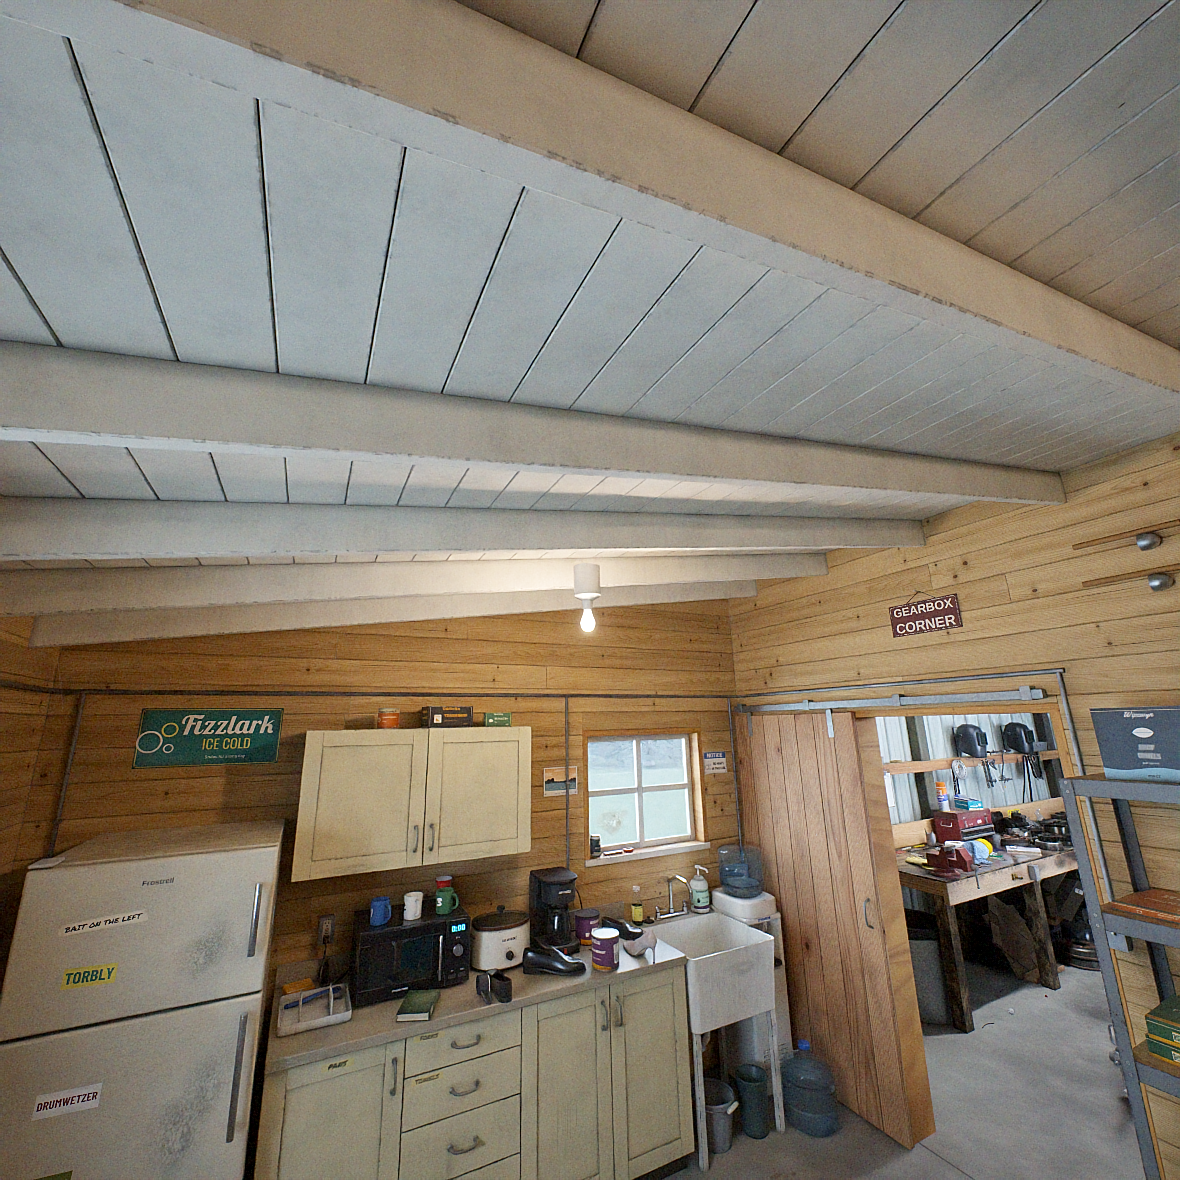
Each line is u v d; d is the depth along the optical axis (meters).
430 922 2.379
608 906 3.115
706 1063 3.179
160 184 0.580
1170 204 0.832
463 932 2.411
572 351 0.979
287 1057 1.859
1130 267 0.975
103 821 2.237
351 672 2.805
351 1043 1.948
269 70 0.381
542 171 0.487
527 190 0.653
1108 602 2.122
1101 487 2.176
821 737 3.199
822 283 0.692
